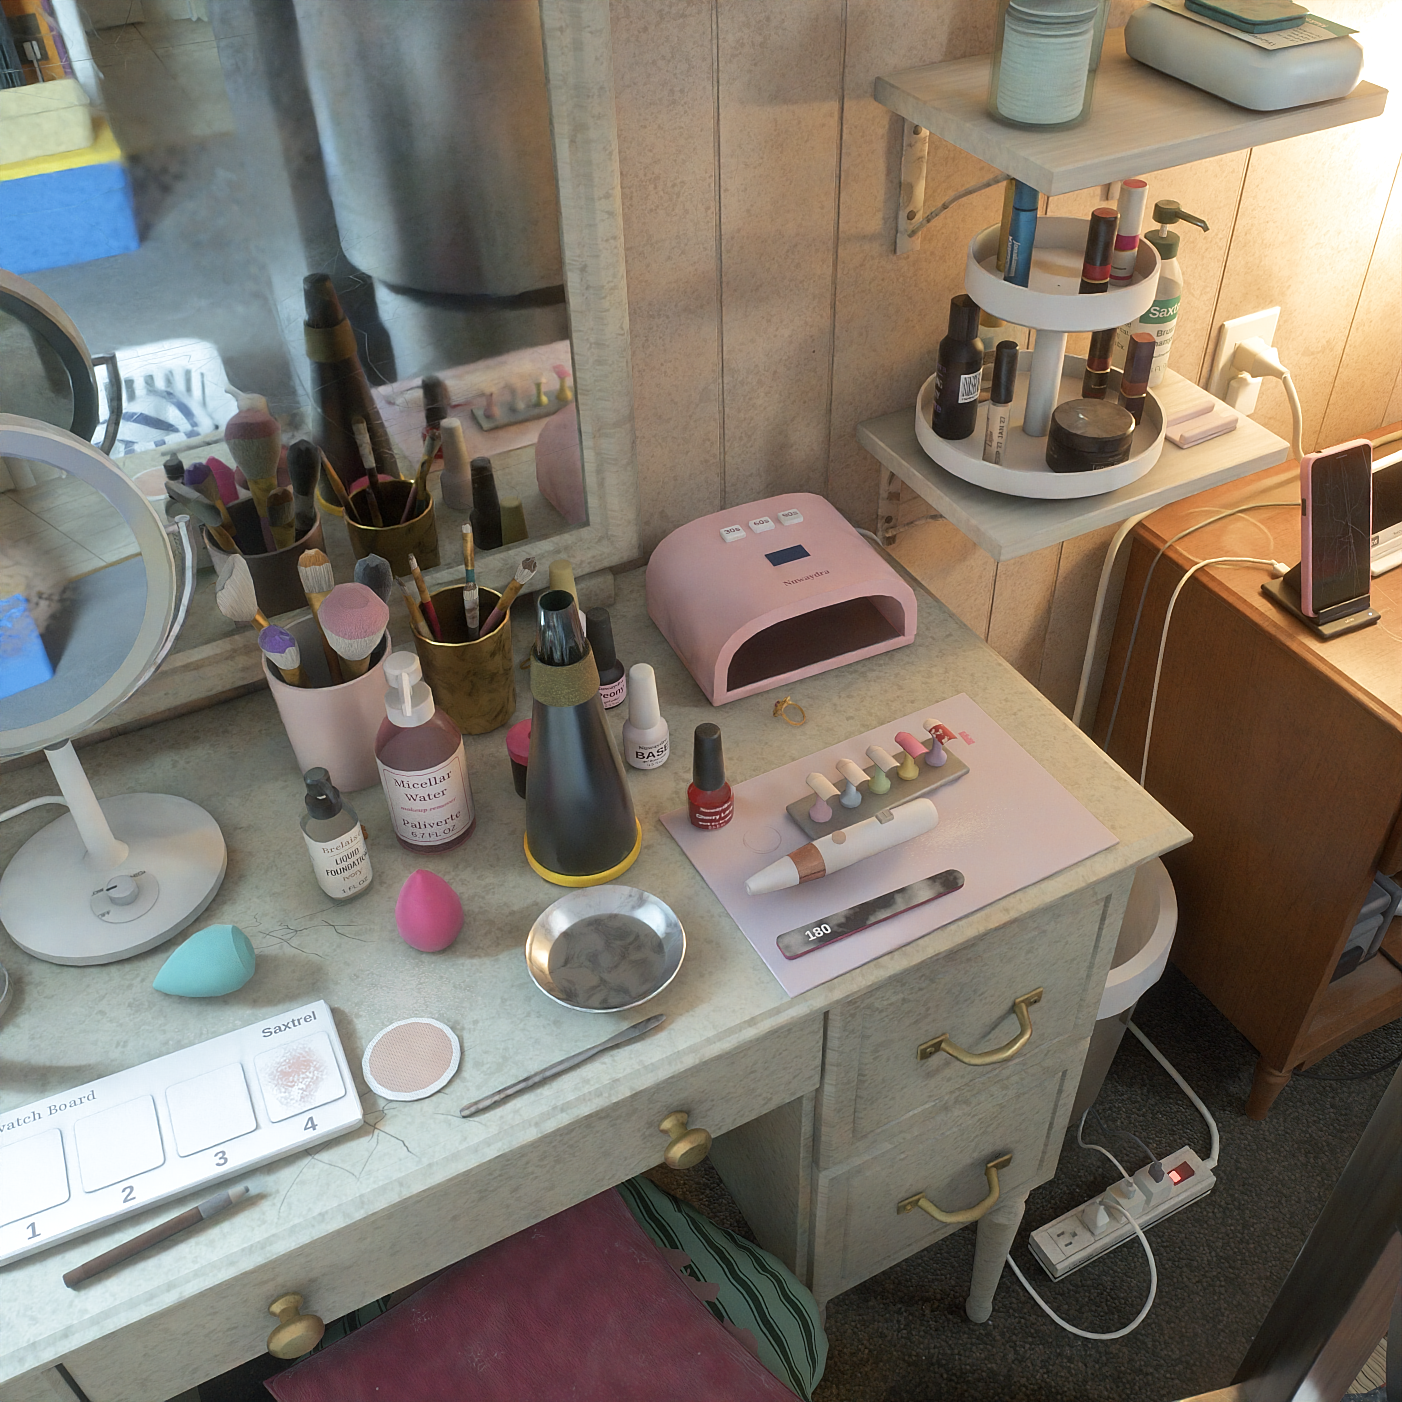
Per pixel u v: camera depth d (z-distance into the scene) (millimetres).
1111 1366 1414
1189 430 1152
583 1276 981
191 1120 774
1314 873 1373
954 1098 1039
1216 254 1284
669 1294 974
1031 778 971
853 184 1055
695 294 1046
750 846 929
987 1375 1410
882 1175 1057
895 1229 1128
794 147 1013
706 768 905
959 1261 1499
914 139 1053
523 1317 962
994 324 1134
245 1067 800
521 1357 945
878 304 1133
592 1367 936
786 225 1049
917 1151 1062
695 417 1113
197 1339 767
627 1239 1006
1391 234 1384
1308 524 1251
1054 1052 1075
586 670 822
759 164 1008
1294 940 1432
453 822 914
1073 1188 1559
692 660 1043
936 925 877
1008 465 1108
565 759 850
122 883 870
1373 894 1533
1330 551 1269
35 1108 782
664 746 978
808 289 1092
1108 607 1525
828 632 1076
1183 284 1286
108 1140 765
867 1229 1102
